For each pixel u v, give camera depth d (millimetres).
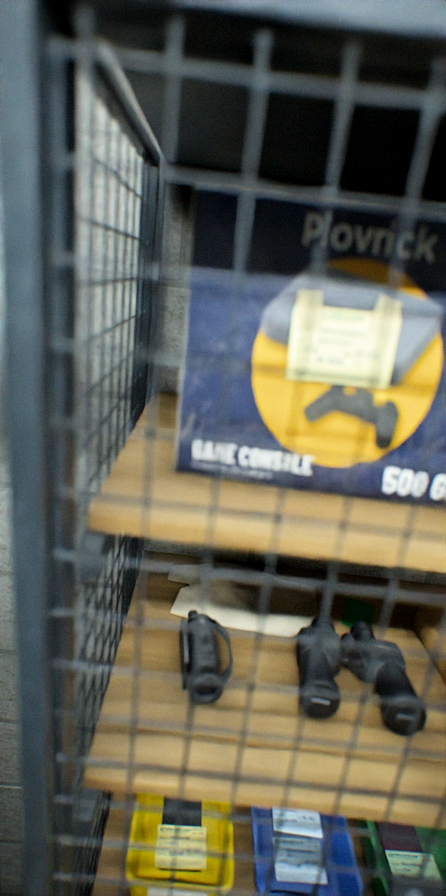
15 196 266
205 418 510
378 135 472
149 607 811
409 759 606
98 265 289
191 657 651
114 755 563
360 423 502
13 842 1274
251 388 497
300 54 271
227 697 659
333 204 439
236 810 838
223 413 313
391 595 356
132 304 826
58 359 321
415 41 248
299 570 970
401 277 455
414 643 808
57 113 275
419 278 455
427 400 491
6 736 1153
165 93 433
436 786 578
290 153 581
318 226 445
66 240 305
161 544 976
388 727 634
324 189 728
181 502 470
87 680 1094
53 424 335
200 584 843
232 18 247
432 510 525
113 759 558
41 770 407
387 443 507
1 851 1282
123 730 594
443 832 813
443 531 481
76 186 314
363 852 804
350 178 672
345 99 256
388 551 438
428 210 276
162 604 822
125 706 626
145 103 468
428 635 787
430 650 779
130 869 687
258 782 554
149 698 642
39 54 252
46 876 451
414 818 548
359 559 441
